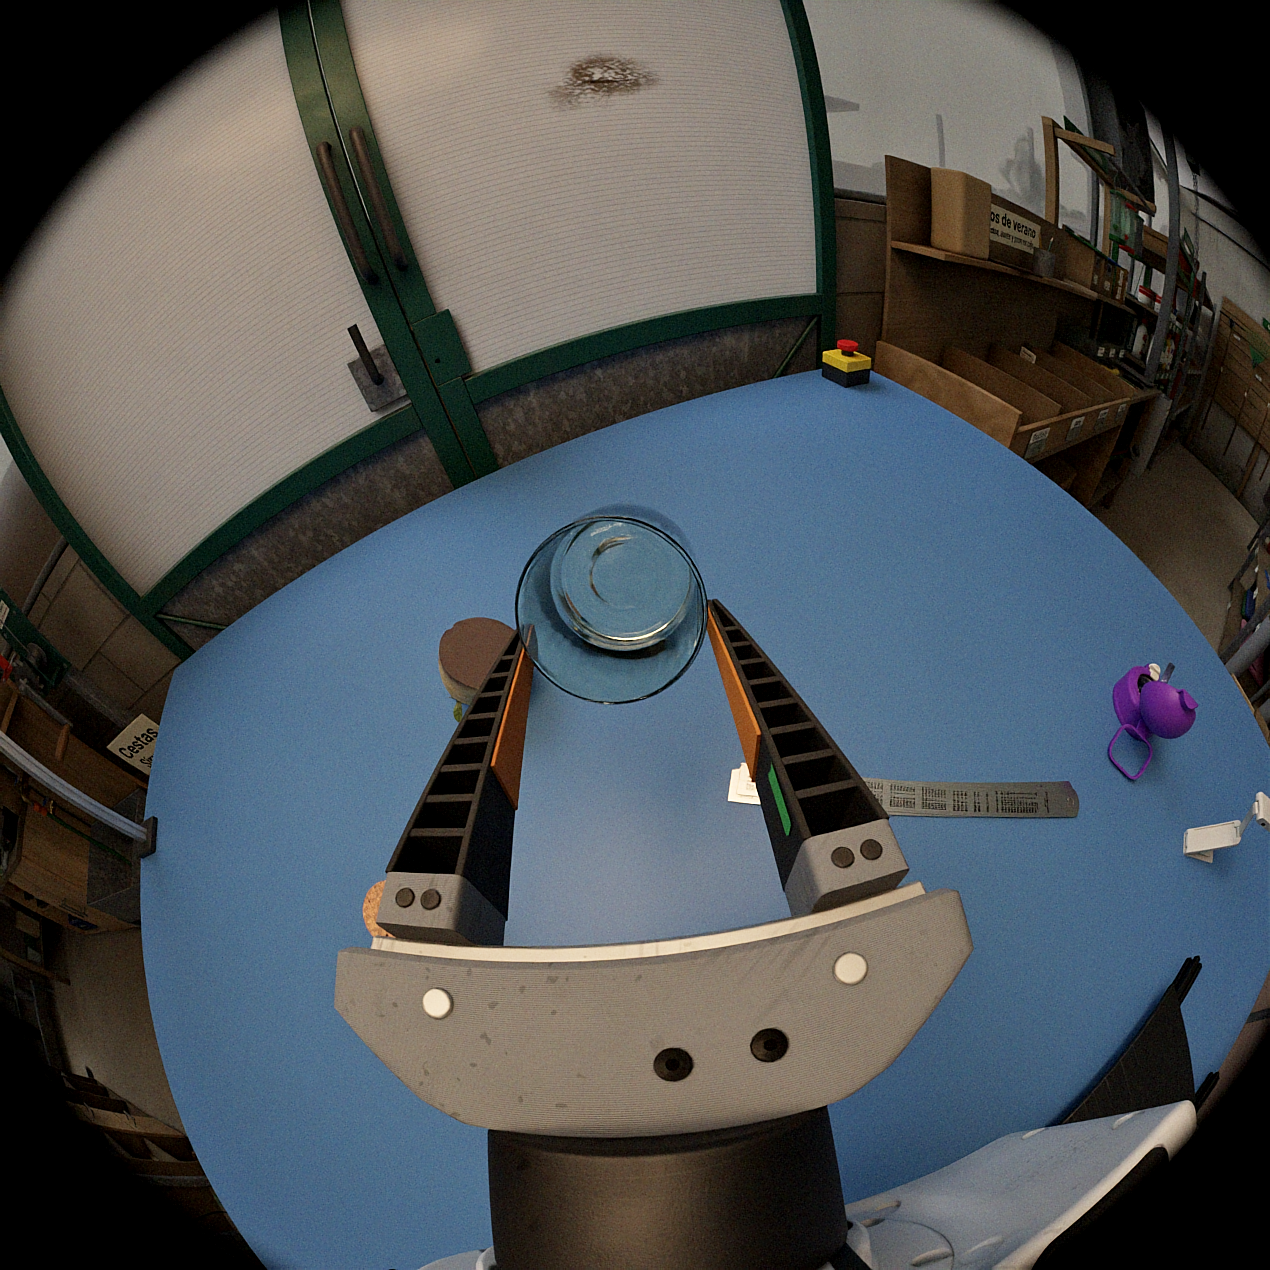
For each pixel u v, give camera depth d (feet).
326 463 1.990
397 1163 0.488
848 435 1.911
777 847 0.317
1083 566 1.233
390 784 1.214
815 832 0.315
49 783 0.599
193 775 1.353
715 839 0.999
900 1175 0.366
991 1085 0.451
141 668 2.146
